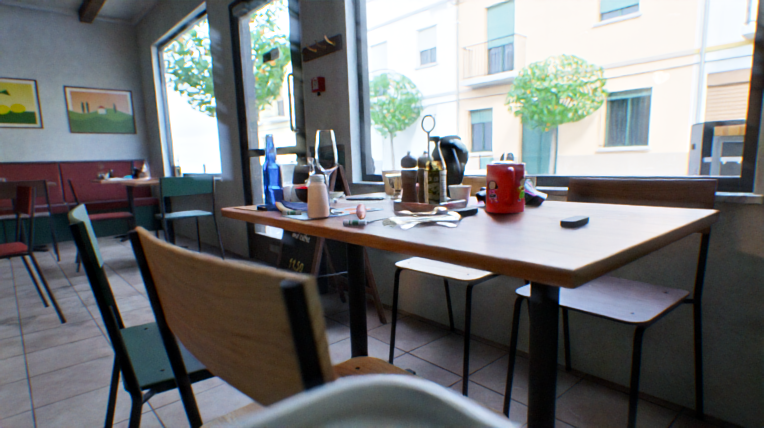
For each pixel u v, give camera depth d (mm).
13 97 5269
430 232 852
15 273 3811
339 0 2652
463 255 680
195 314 513
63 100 5597
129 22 5953
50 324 2530
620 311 1205
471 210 1085
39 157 5493
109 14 5720
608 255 619
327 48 2773
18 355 2122
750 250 1333
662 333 1547
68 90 5618
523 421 1469
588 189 1598
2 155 5258
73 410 1622
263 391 449
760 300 1330
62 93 5583
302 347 356
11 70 5236
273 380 428
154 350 1046
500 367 1847
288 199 1448
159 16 5220
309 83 3012
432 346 2074
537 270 586
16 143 5333
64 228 5388
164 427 1501
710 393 1461
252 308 410
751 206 1318
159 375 920
